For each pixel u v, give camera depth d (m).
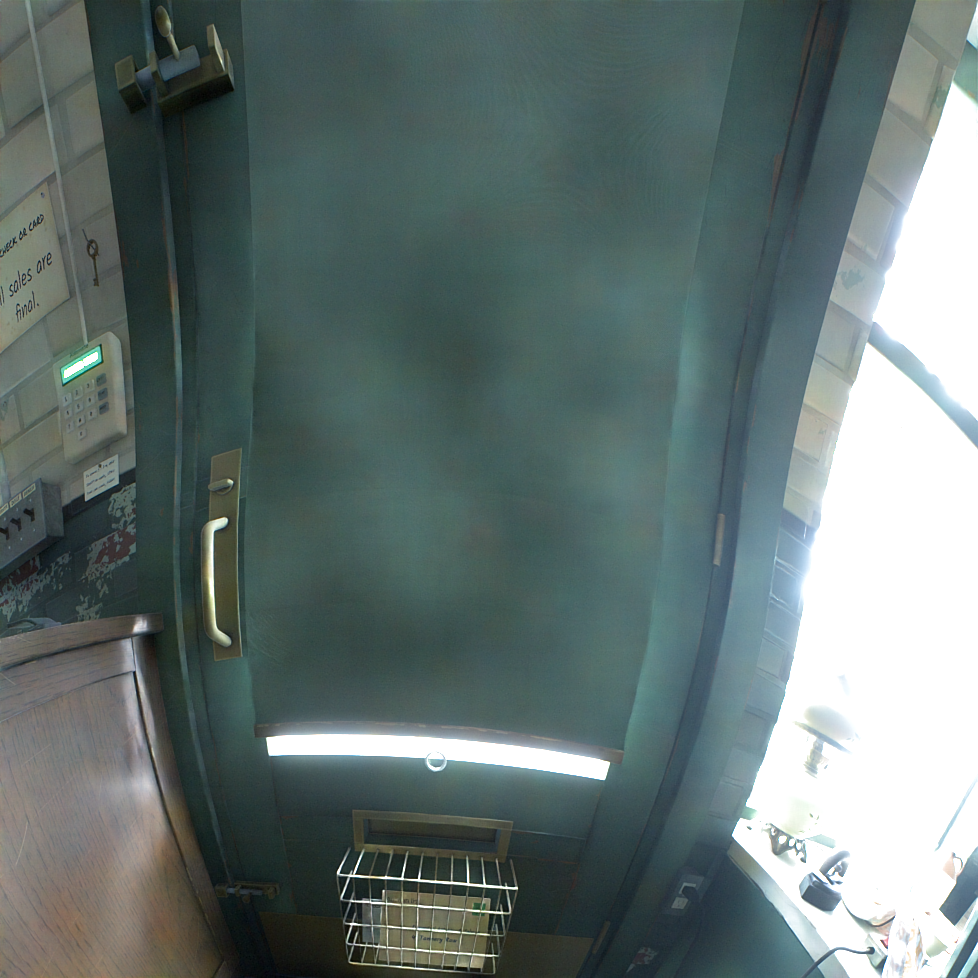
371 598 0.415
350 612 0.429
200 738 0.574
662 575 0.346
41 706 0.261
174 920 0.646
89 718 0.352
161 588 0.365
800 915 0.445
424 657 0.473
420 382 0.161
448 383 0.161
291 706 0.527
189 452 0.206
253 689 0.505
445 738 0.549
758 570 0.273
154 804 0.545
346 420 0.205
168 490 0.240
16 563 0.228
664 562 0.329
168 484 0.232
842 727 0.358
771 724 0.461
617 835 0.663
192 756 0.580
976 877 0.470
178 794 0.600
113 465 0.180
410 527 0.340
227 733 0.570
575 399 0.158
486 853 0.713
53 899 0.351
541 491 0.282
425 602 0.417
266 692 0.510
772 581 0.285
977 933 0.230
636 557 0.328
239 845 0.730
